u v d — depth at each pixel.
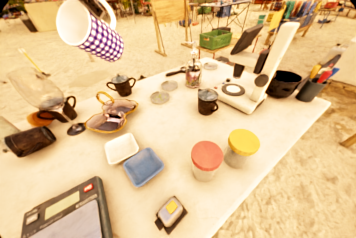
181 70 0.800
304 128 0.464
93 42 0.271
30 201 0.340
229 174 0.361
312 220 0.867
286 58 2.674
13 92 2.178
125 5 8.112
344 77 1.055
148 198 0.329
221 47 1.987
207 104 0.481
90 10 0.249
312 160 1.146
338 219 0.866
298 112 0.520
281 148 0.411
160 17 2.787
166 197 0.329
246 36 0.403
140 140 0.457
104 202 0.305
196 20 6.031
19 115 1.757
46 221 0.279
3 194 0.355
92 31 0.257
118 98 0.644
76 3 0.258
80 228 0.259
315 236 0.814
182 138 0.455
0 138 0.494
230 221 0.874
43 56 3.378
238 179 0.351
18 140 0.394
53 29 5.619
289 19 3.057
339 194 0.964
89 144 0.455
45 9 5.256
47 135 0.428
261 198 0.959
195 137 0.456
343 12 5.717
